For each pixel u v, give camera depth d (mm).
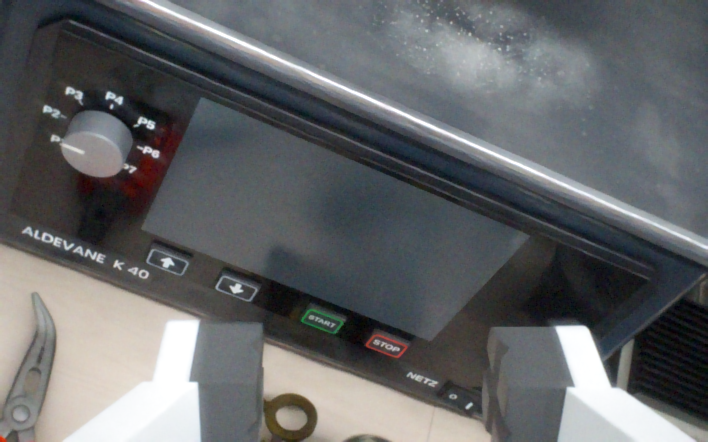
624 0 566
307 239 557
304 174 520
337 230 548
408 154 508
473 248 544
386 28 502
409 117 483
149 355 633
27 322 614
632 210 511
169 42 477
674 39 570
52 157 538
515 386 145
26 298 619
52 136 525
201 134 509
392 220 536
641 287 551
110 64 483
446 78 504
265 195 536
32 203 568
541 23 539
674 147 542
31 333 613
